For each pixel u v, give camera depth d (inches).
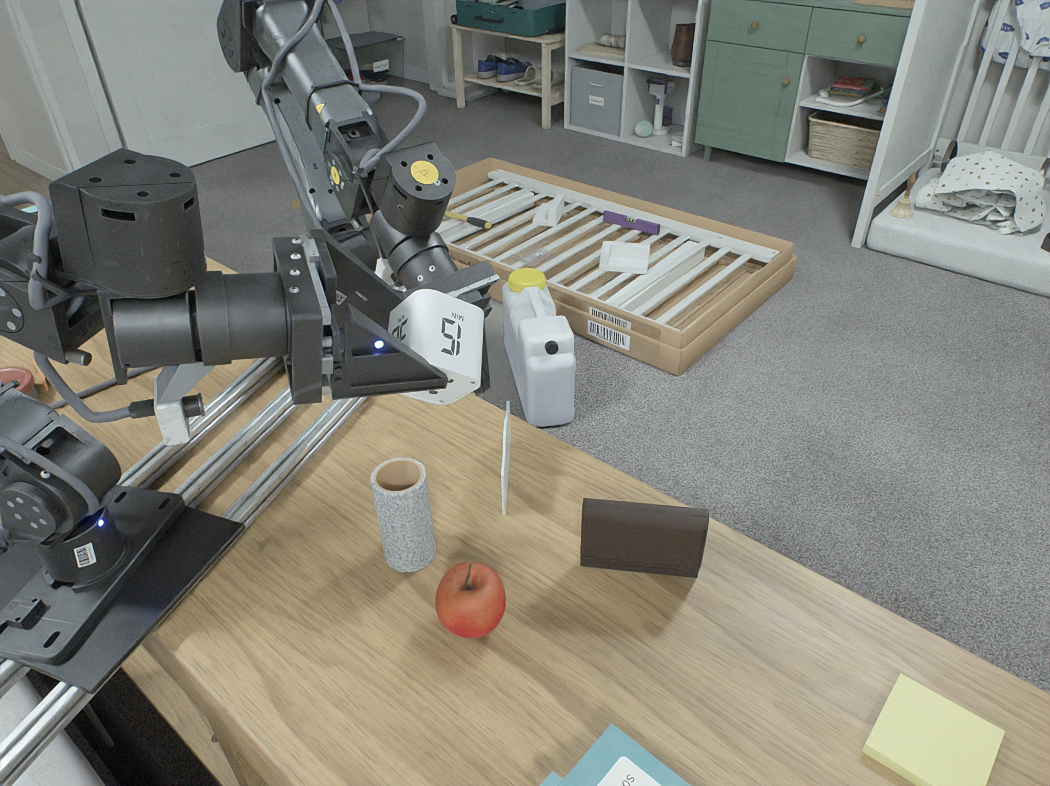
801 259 110.72
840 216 122.71
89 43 126.03
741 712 23.12
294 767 21.99
